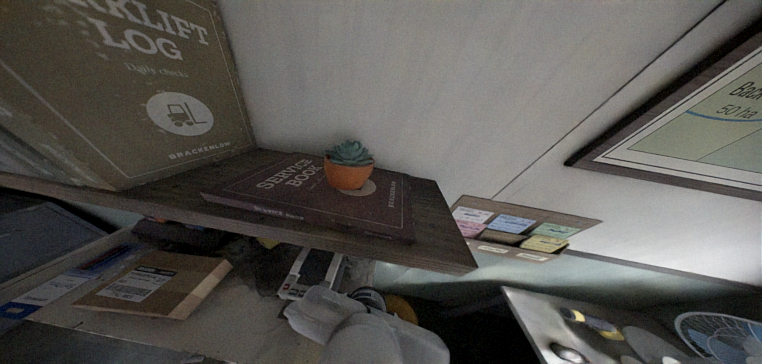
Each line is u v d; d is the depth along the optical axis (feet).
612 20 0.654
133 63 0.580
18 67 0.411
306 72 0.930
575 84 0.802
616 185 1.131
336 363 0.327
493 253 1.662
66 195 0.674
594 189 1.176
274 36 0.840
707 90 0.725
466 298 3.148
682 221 1.256
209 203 0.671
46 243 2.415
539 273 2.103
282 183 0.803
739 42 0.618
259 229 0.636
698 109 0.772
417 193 1.049
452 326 3.348
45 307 1.123
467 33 0.735
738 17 0.602
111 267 1.394
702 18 0.621
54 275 1.285
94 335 2.485
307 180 0.868
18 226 2.174
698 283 1.768
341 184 0.791
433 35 0.755
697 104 0.761
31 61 0.423
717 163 0.917
